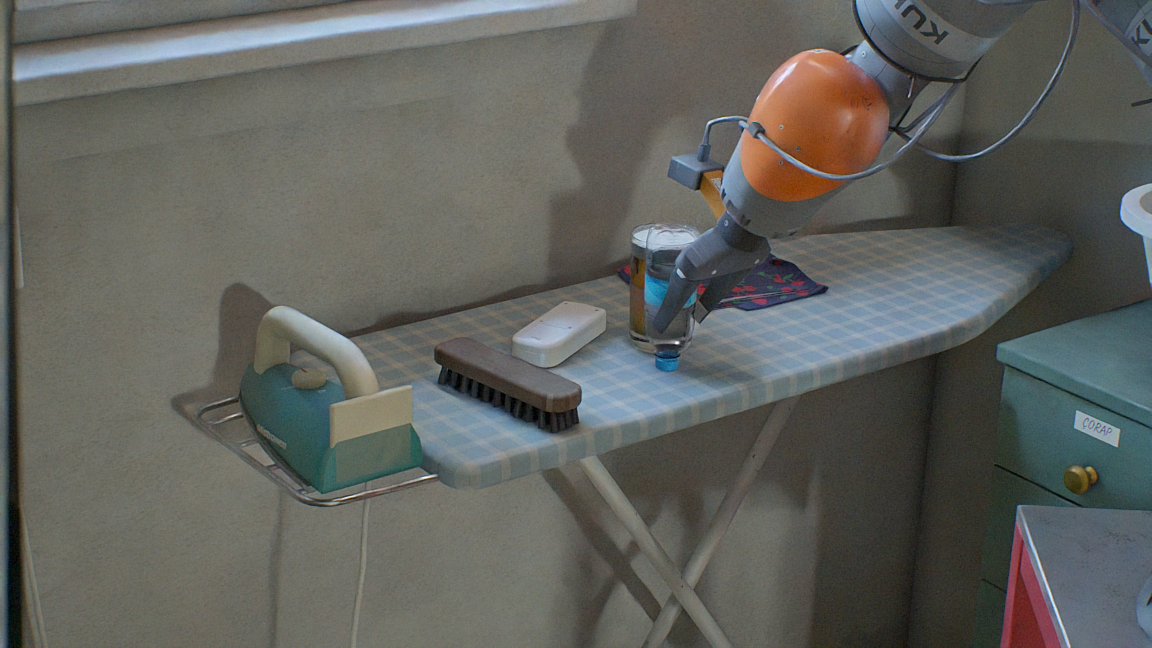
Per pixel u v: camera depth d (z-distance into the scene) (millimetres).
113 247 2111
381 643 2508
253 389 2097
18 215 1993
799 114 1953
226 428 2268
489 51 2324
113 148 2075
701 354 2277
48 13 2067
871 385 2921
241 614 2363
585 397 2157
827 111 1941
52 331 2099
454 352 2150
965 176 2875
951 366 2972
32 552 2167
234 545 2326
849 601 3049
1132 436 2259
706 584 2841
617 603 2743
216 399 2248
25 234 2046
